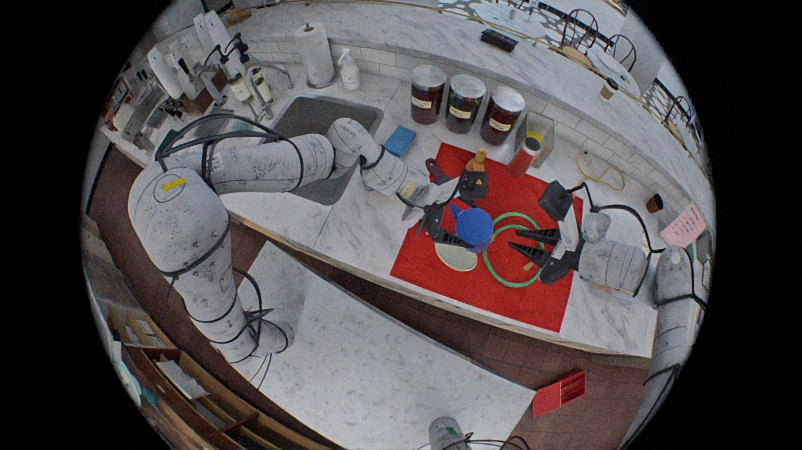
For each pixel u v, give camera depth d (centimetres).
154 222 14.7
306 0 101.3
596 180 88.4
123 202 196.7
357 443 64.3
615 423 120.0
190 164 21.0
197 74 77.1
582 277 35.9
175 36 124.7
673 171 70.5
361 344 75.3
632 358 95.3
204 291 22.0
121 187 204.4
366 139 43.7
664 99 252.0
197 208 16.8
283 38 95.3
